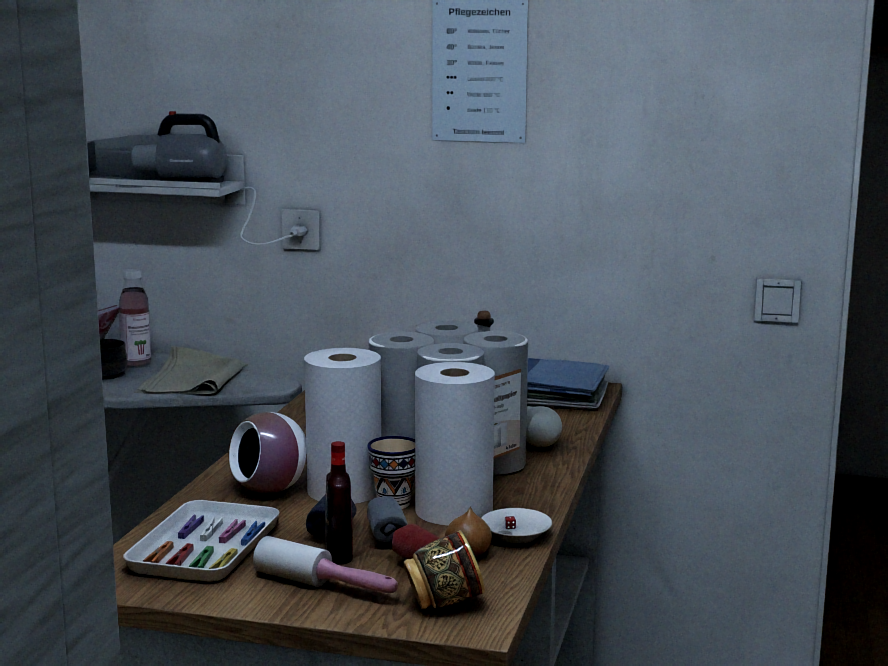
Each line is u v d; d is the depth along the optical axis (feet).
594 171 8.837
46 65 0.635
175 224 9.704
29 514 0.637
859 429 15.231
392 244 9.321
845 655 11.416
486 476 6.666
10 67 0.597
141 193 9.209
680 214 8.764
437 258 9.263
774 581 9.225
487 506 6.718
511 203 9.033
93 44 9.517
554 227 8.999
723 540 9.245
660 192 8.761
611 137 8.753
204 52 9.320
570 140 8.826
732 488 9.136
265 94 9.283
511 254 9.121
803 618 9.239
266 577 6.044
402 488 6.796
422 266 9.305
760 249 8.689
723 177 8.635
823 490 8.980
